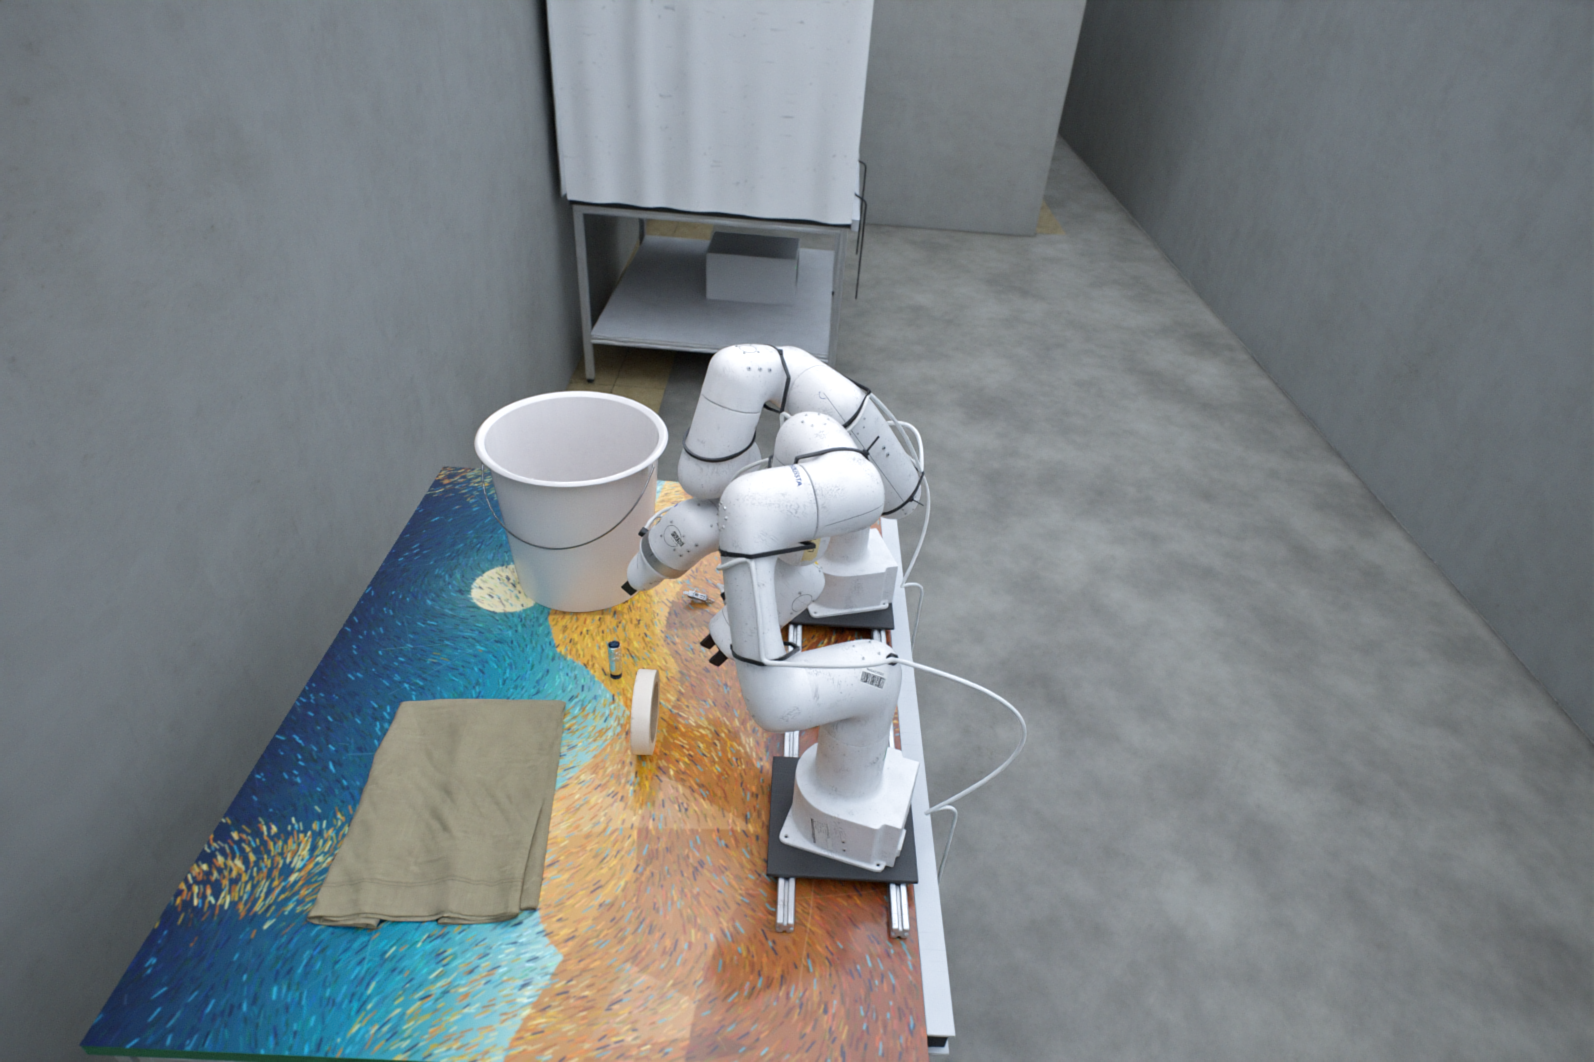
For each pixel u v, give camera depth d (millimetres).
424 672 1328
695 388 3950
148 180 1308
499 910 1029
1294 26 4481
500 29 2757
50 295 1148
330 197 1820
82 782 1255
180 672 1450
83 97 1181
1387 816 2349
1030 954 1976
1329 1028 1893
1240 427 4026
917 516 3289
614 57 3150
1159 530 3329
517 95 2960
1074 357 4496
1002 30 5287
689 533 1202
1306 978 1977
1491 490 3050
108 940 1326
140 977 954
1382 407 3634
